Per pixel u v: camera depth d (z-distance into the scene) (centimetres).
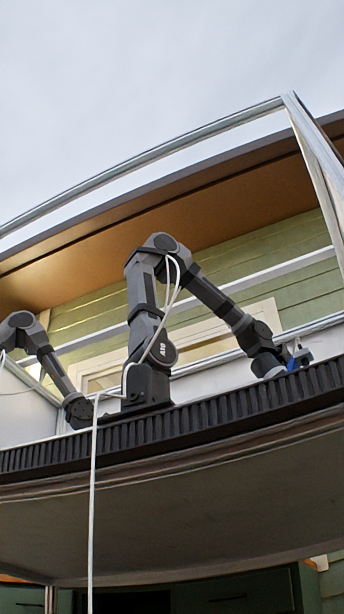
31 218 125.1
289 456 64.5
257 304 257.7
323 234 270.1
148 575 129.1
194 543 100.3
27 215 124.0
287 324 241.0
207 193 277.1
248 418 52.4
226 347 355.9
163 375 73.5
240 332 97.9
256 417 52.4
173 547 102.6
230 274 283.4
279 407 51.2
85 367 286.5
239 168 268.1
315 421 52.2
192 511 80.8
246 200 281.5
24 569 131.4
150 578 128.8
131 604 172.8
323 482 74.6
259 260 280.2
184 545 101.4
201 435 54.9
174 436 55.2
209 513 82.3
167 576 127.1
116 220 292.6
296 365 92.2
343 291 237.8
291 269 146.8
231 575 131.1
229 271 285.7
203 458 56.1
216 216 289.8
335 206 123.1
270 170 266.0
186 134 110.9
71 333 314.9
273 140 257.3
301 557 113.0
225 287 151.7
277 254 276.6
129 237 299.2
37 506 78.3
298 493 77.6
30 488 64.9
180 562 117.5
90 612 40.6
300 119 92.4
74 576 137.1
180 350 274.9
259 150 259.3
